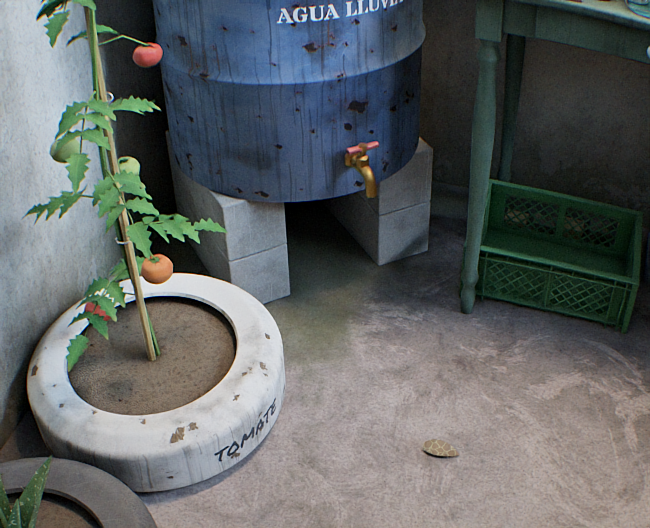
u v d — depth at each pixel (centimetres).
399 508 166.8
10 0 136.8
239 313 180.1
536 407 182.1
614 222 206.1
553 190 225.7
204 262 213.2
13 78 147.5
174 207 229.6
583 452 174.0
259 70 156.7
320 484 171.0
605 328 197.3
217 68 158.8
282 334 198.3
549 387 185.7
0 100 146.2
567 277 191.9
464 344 194.6
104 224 197.3
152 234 221.8
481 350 193.3
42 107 159.9
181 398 169.6
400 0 154.6
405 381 187.8
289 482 171.5
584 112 204.7
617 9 131.6
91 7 106.2
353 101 164.8
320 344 195.8
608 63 191.5
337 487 170.4
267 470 173.6
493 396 184.4
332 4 146.9
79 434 161.3
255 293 201.5
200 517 166.8
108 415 163.5
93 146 182.8
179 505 168.7
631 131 203.4
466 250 188.1
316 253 216.9
